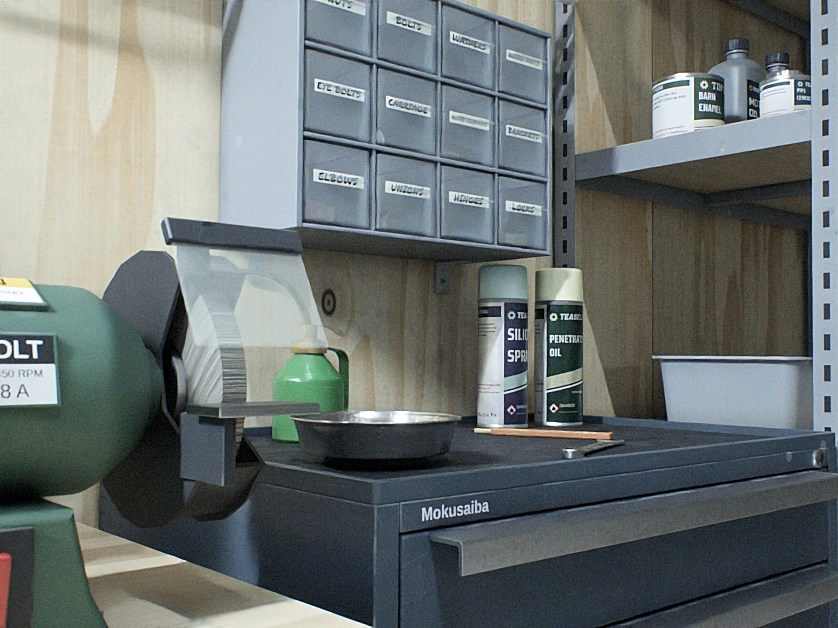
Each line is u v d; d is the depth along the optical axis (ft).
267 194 3.319
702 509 2.747
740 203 5.991
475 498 2.292
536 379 4.223
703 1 5.857
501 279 4.021
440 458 2.856
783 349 6.428
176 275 1.813
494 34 3.862
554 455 2.964
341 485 2.181
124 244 3.331
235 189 3.486
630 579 2.695
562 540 2.332
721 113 4.734
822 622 3.454
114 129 3.316
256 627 1.749
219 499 1.844
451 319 4.374
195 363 1.836
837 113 3.733
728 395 4.405
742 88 5.125
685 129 4.679
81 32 3.245
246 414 1.639
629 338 5.277
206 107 3.557
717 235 5.906
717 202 5.648
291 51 3.230
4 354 1.544
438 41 3.641
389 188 3.453
